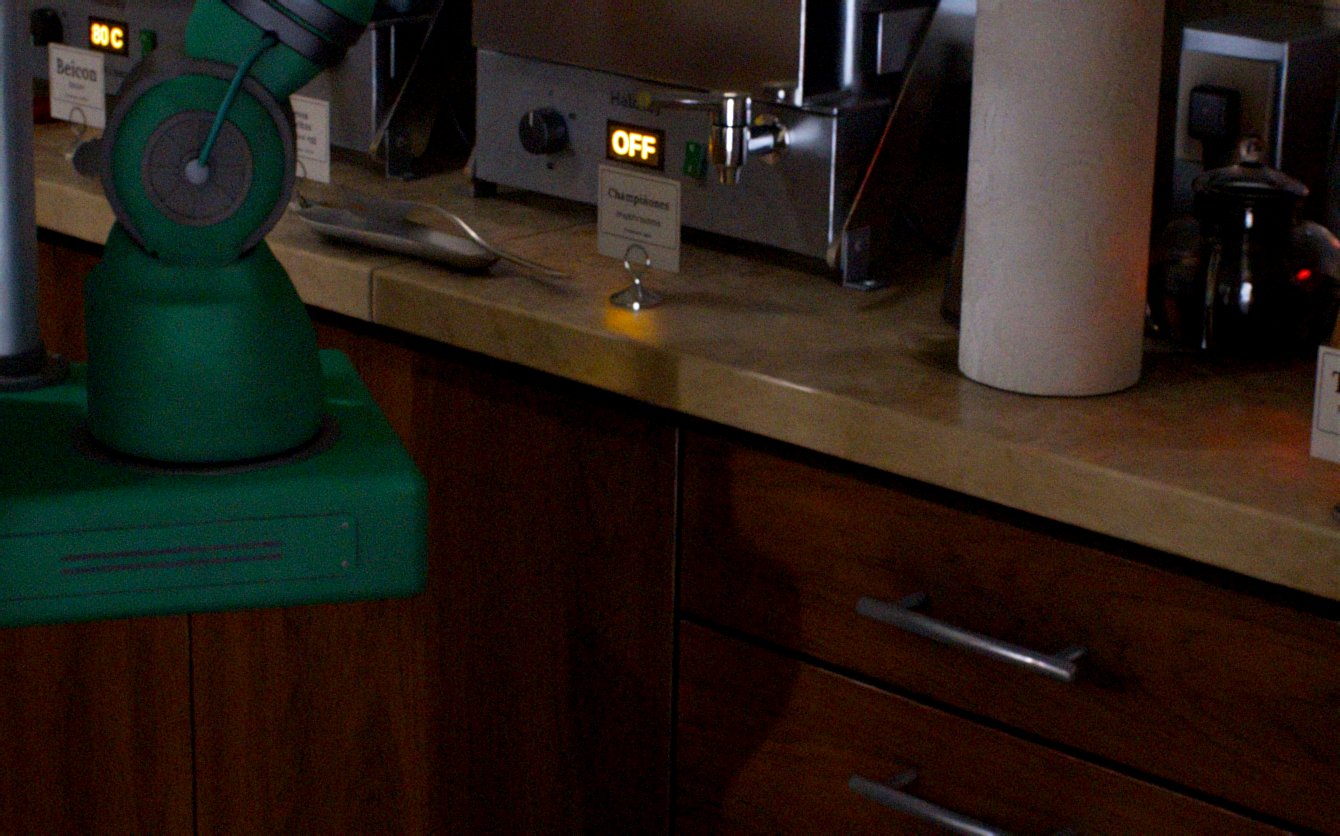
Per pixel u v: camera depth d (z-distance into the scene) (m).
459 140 2.592
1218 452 1.735
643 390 1.949
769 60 2.079
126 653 2.484
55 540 1.692
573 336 1.986
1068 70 1.783
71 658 2.545
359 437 1.819
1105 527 1.706
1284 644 1.669
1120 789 1.771
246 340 1.735
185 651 2.422
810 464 1.903
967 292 1.870
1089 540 1.768
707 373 1.905
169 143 1.702
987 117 1.823
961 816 1.813
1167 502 1.672
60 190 2.373
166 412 1.737
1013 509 2.170
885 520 1.862
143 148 1.705
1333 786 1.664
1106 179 1.806
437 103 2.460
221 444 1.745
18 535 1.686
